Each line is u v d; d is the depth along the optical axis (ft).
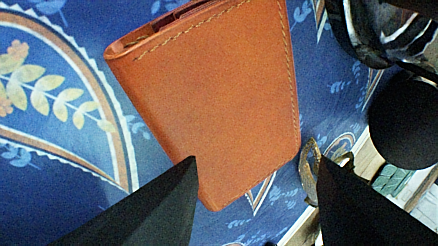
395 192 1.561
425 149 0.558
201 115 0.320
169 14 0.269
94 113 0.296
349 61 0.513
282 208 0.727
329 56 0.468
